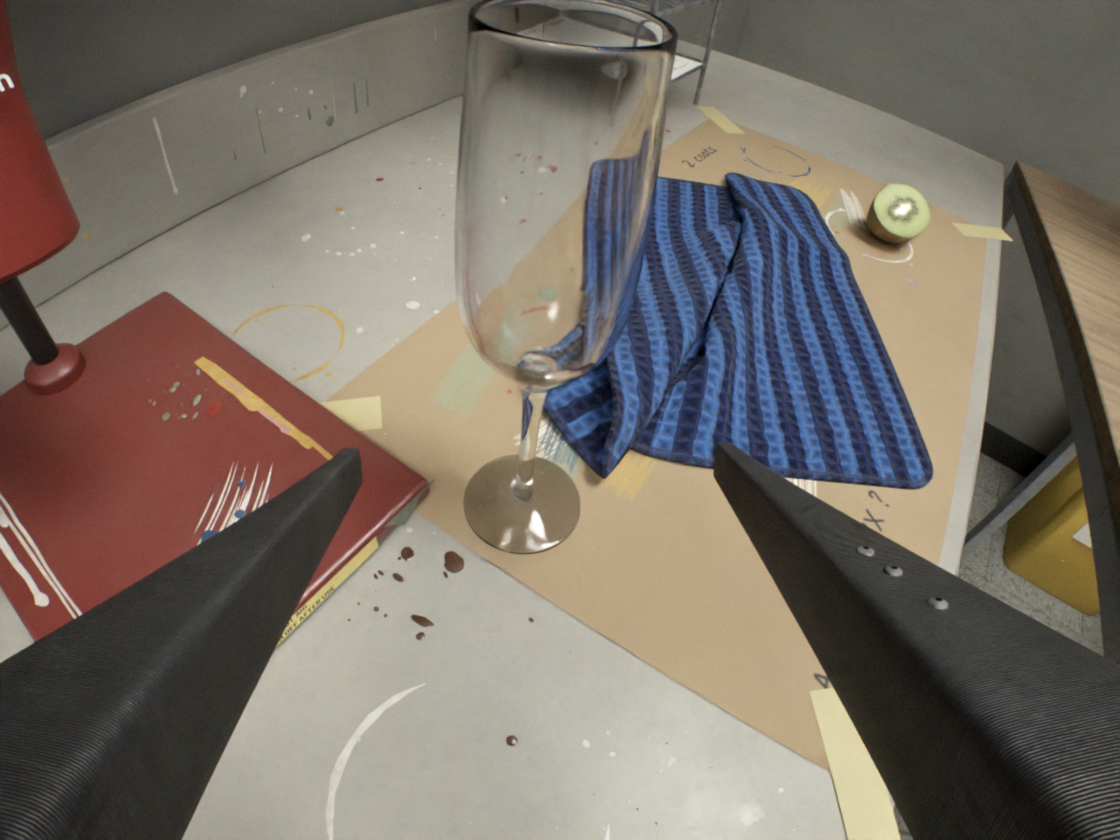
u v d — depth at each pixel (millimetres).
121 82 356
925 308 449
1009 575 1331
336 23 478
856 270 473
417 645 251
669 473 321
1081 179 1063
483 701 238
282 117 467
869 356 396
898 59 1155
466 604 265
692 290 398
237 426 297
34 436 280
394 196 482
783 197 523
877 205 487
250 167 466
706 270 414
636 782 221
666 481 317
